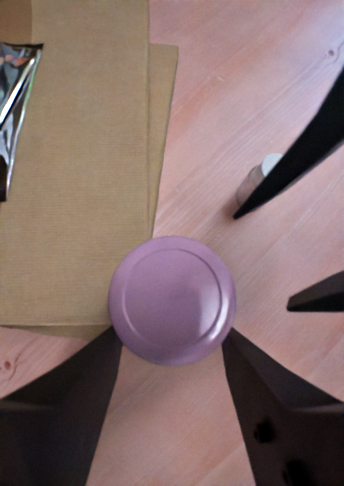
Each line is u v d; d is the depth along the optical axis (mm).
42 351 333
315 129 72
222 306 92
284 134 372
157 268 96
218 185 361
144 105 217
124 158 209
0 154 202
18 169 206
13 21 230
